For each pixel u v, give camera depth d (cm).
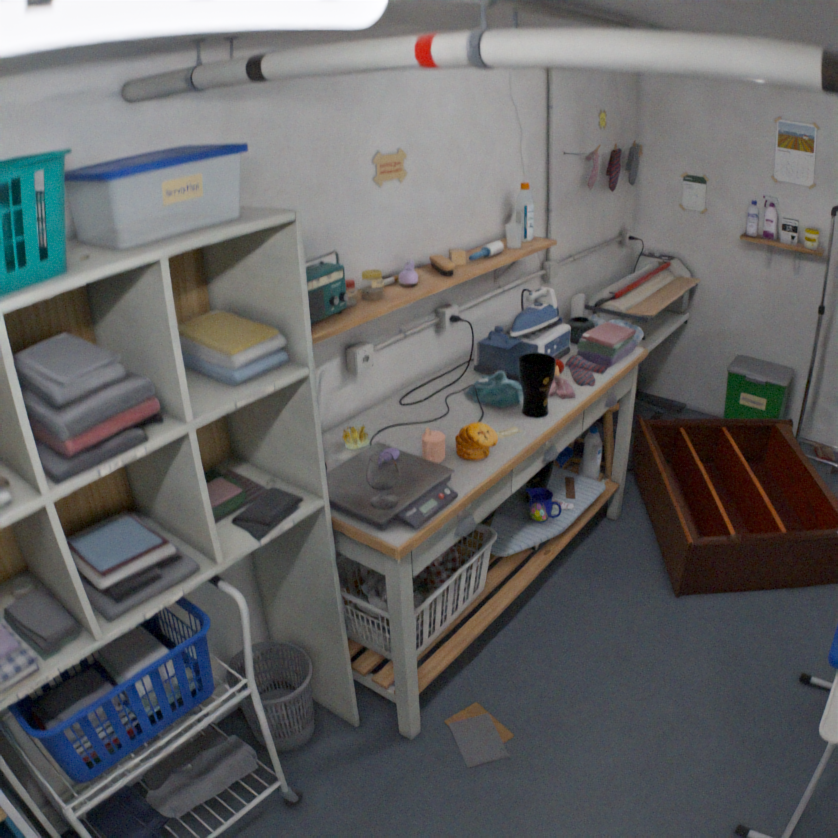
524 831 190.1
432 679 226.7
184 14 47.1
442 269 245.9
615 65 81.3
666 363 443.4
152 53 145.4
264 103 183.7
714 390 428.3
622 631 269.7
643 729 223.5
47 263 113.3
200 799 179.9
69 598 137.8
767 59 68.1
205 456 200.6
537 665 256.3
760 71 69.6
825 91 66.6
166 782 186.1
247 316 179.0
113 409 129.8
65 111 137.6
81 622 139.5
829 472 365.7
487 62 92.1
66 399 125.5
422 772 213.4
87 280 117.3
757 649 251.9
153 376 147.8
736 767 202.4
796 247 347.2
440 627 243.3
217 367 163.4
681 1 83.4
